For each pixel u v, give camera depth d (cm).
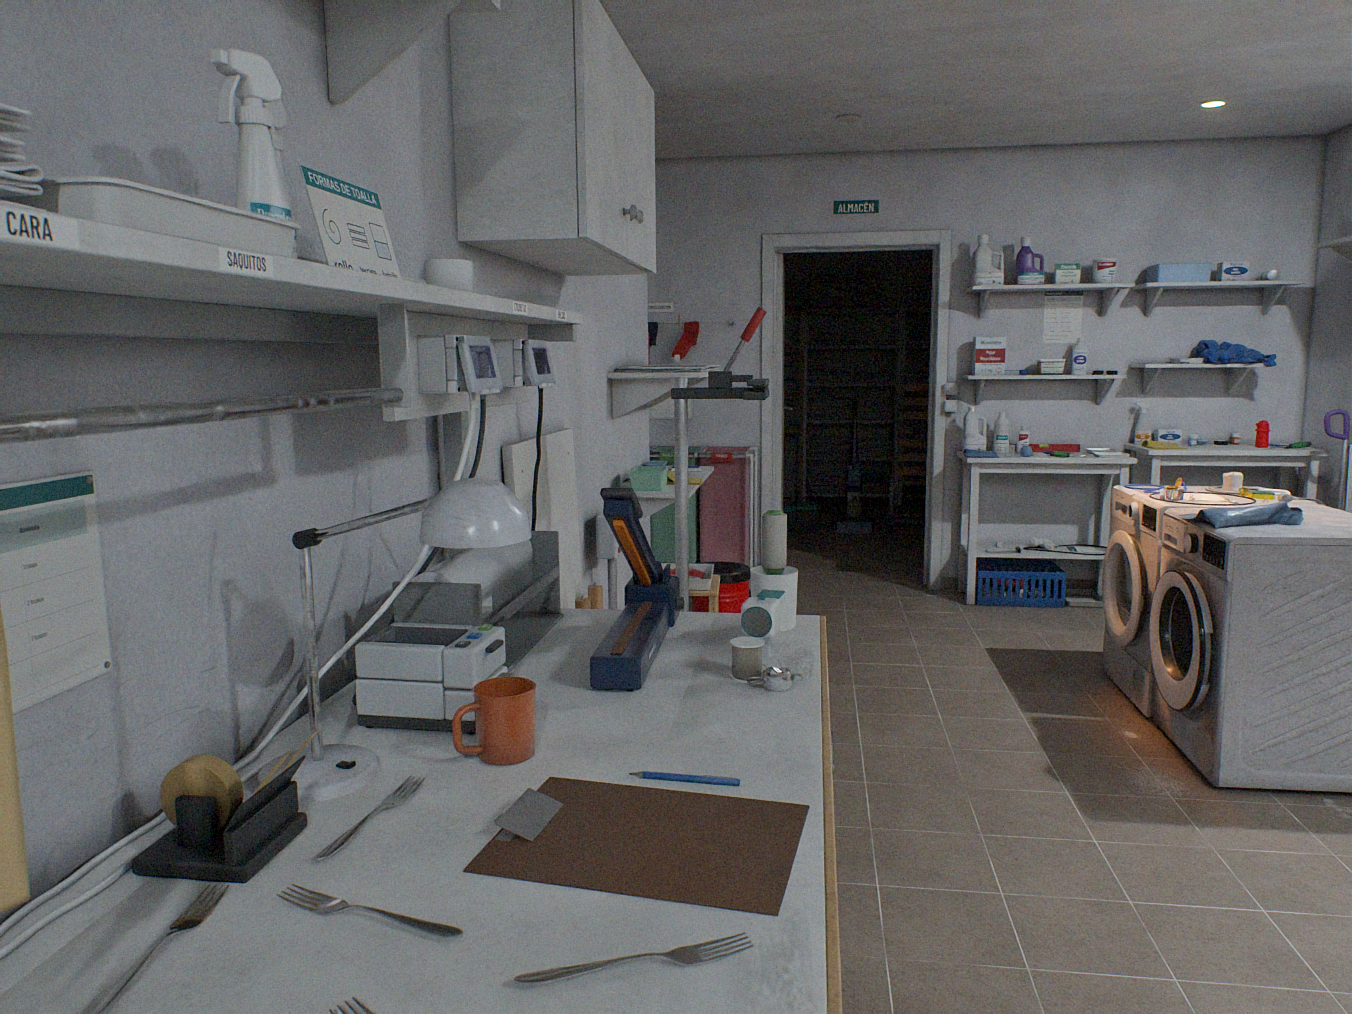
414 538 184.9
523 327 185.2
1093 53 382.9
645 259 270.9
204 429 120.8
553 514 269.7
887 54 382.2
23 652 93.0
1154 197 545.0
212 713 123.1
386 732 134.5
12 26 91.3
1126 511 410.6
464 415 193.8
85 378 101.0
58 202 66.1
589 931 87.4
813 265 943.5
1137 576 378.1
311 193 117.0
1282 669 308.7
